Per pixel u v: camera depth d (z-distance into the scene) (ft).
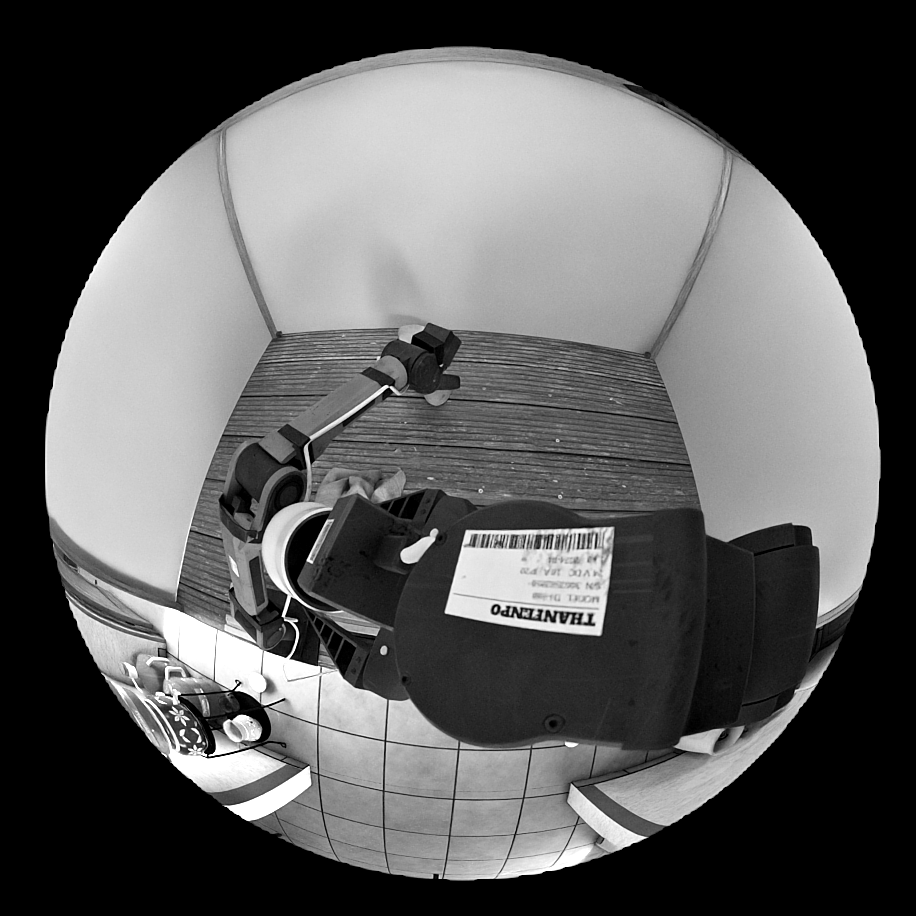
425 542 0.301
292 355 3.144
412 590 0.266
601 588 0.178
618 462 2.593
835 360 0.749
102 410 1.062
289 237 2.245
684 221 1.781
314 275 2.678
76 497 0.788
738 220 1.292
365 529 0.382
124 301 1.003
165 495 1.845
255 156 1.315
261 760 2.615
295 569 1.025
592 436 2.711
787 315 1.161
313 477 2.450
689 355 2.573
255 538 1.004
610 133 1.239
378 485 2.433
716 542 0.196
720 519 2.094
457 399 2.854
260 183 1.624
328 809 2.587
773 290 1.232
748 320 1.634
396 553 0.342
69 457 0.709
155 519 1.705
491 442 2.648
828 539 0.860
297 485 1.100
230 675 3.763
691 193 1.482
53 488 0.459
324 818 2.401
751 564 0.189
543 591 0.200
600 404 2.894
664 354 3.049
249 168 1.419
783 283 1.085
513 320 3.166
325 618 0.723
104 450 1.124
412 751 3.515
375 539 0.388
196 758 1.438
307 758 3.200
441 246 2.464
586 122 1.203
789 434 1.338
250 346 2.898
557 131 1.358
